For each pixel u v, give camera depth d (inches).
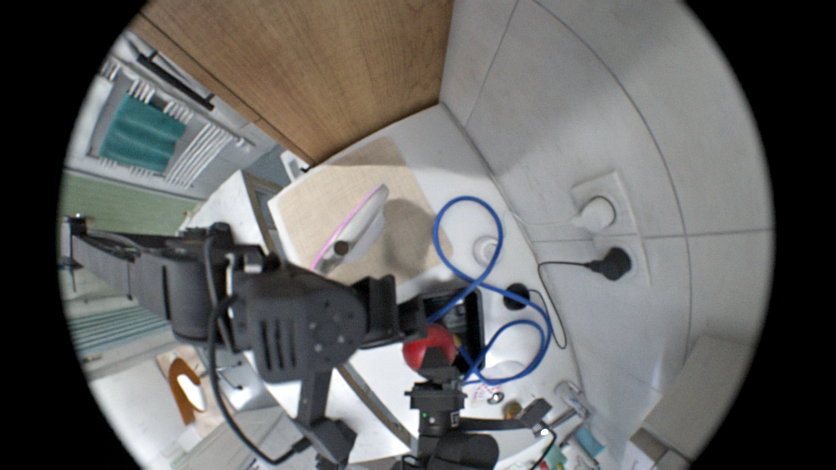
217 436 28.56
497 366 20.82
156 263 2.84
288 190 17.14
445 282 16.83
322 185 17.00
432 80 14.44
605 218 6.86
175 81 3.69
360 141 17.28
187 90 4.74
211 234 16.12
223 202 21.03
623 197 6.05
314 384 5.26
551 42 5.02
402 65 11.46
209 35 2.86
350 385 20.57
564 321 16.41
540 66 6.48
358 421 19.99
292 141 13.08
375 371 16.54
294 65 7.47
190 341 3.19
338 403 20.10
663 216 4.48
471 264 16.88
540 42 5.47
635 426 6.39
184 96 18.19
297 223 16.89
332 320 4.48
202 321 3.60
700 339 2.44
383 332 7.17
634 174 5.25
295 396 20.09
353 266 16.75
